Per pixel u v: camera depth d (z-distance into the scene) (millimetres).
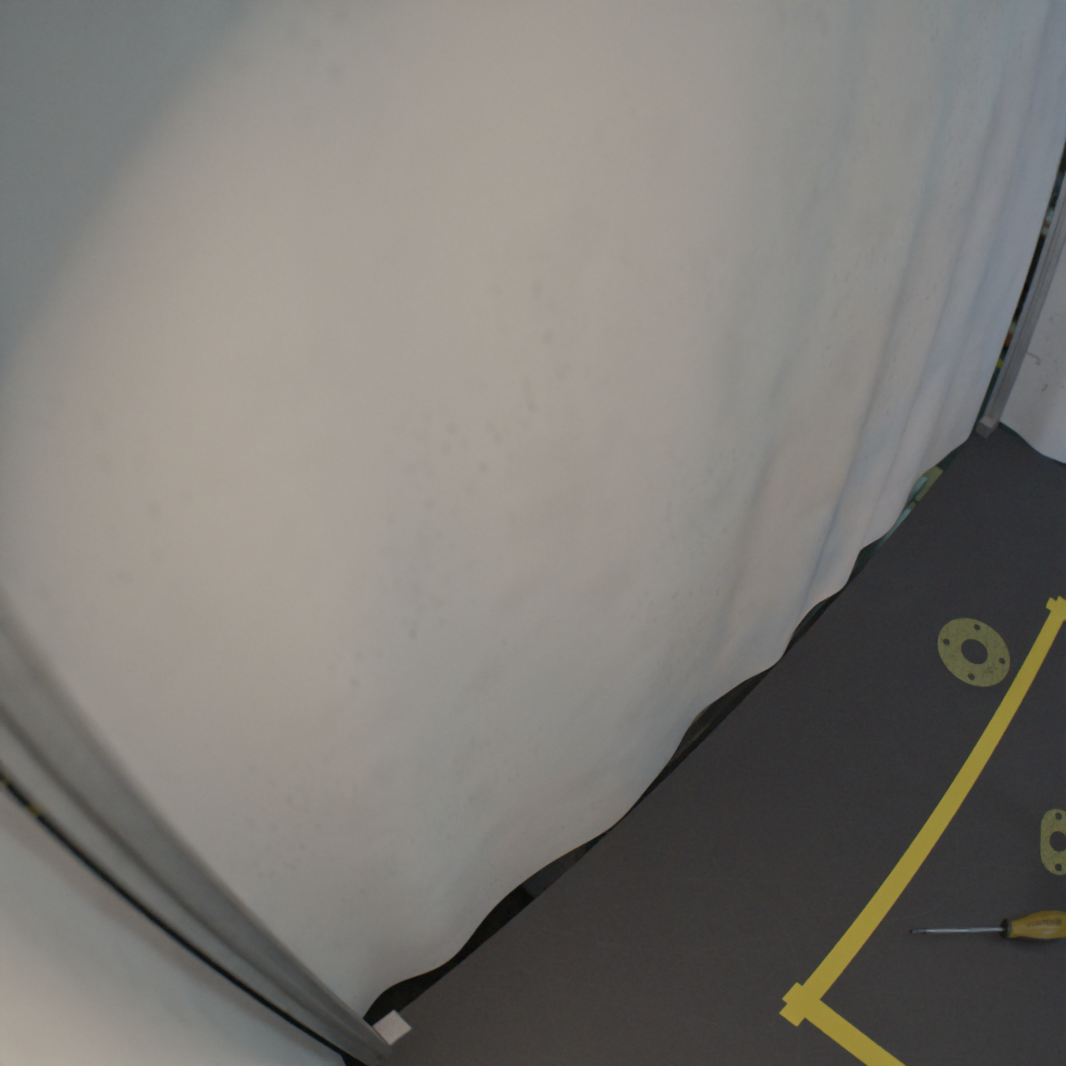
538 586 477
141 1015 200
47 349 199
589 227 335
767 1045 673
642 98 309
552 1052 678
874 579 1104
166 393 233
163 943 337
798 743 926
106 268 197
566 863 1209
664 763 898
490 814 634
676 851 834
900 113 494
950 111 569
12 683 187
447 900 645
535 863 798
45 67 152
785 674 996
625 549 517
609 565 516
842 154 476
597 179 321
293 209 229
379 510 337
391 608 378
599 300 367
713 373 471
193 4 166
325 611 337
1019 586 1091
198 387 239
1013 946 717
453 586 420
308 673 352
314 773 405
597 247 346
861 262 577
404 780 470
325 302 259
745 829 850
